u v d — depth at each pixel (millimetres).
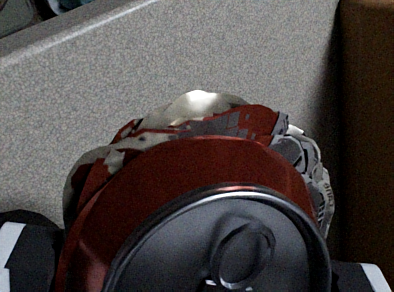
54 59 213
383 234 369
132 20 227
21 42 213
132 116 248
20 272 97
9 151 217
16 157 220
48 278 99
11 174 222
